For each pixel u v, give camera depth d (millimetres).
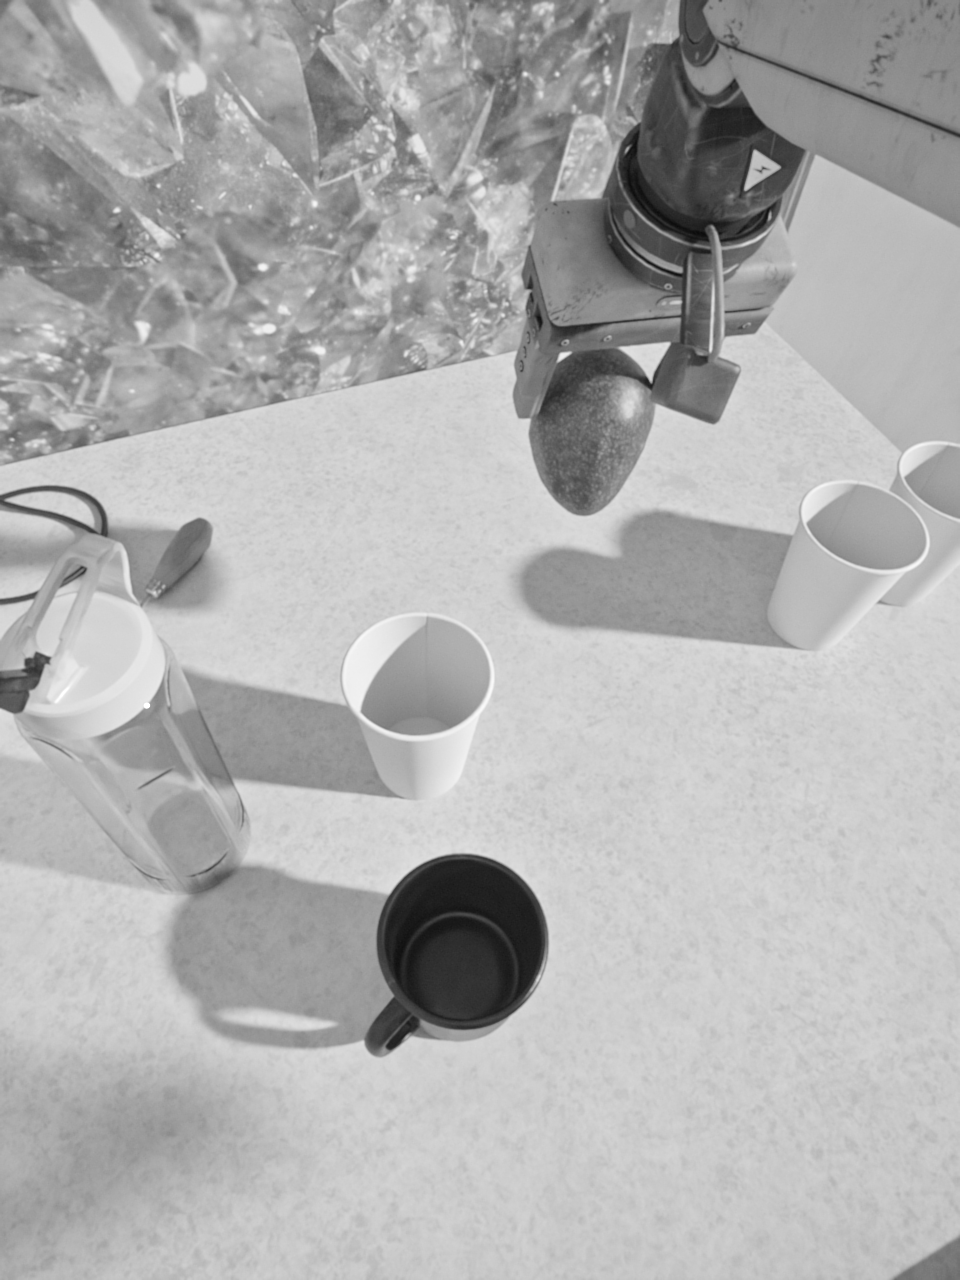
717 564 677
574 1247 400
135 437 744
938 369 1301
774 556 685
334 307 725
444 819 534
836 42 187
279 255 668
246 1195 408
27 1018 453
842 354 1167
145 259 629
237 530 679
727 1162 424
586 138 692
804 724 587
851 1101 443
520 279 779
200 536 644
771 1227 408
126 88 537
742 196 292
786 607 608
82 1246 392
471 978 472
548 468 462
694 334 306
